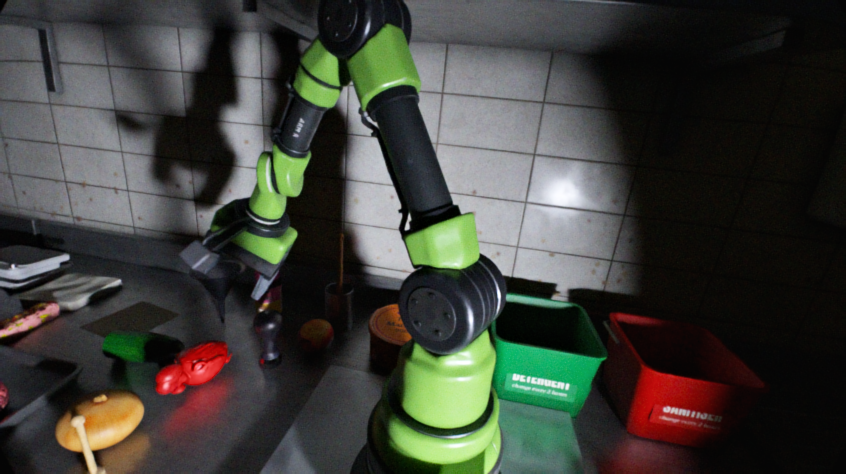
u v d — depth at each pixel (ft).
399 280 2.739
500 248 2.563
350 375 1.980
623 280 2.473
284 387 1.919
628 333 2.174
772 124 2.058
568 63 2.154
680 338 2.128
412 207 0.988
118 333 1.949
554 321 2.270
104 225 3.139
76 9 2.189
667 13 1.320
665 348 2.155
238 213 1.401
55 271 2.738
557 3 1.338
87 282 2.608
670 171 2.225
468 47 2.226
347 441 1.573
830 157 2.005
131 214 3.051
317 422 1.655
